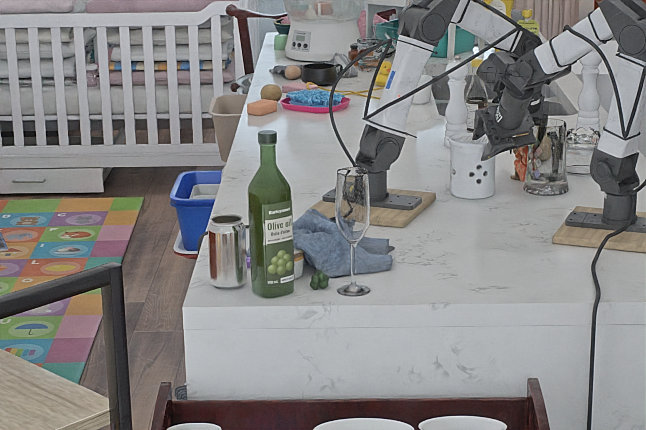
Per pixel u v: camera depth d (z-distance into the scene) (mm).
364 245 2580
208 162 6271
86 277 1182
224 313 2333
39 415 1239
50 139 6914
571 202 2885
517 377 2362
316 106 3750
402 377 2364
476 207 2861
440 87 4410
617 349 2345
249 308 2330
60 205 6160
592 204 2868
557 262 2520
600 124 3551
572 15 8892
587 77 3416
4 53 6254
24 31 6277
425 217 2800
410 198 2840
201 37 6211
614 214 2639
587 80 3419
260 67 4369
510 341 2342
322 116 3691
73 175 6297
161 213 6042
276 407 2346
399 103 2799
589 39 2569
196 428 2287
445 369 2359
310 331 2341
